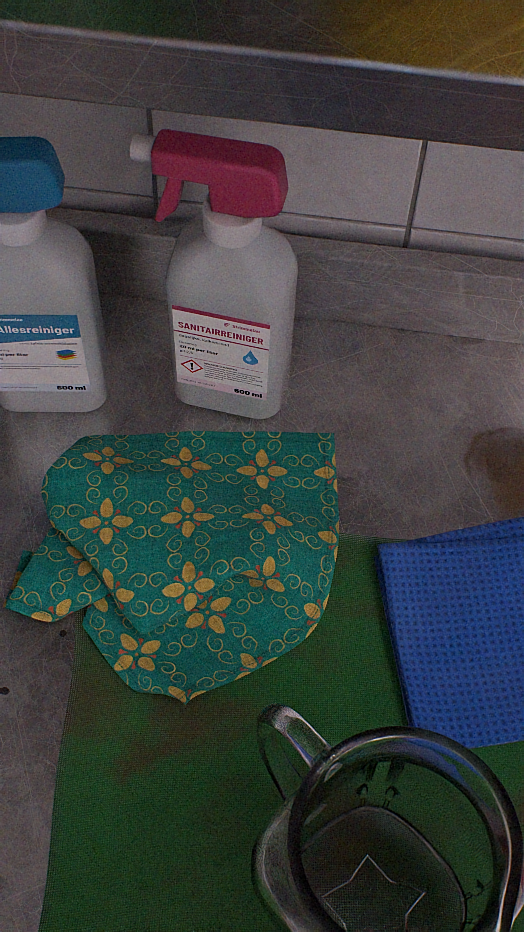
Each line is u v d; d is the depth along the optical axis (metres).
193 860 0.765
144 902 0.751
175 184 0.754
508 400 0.948
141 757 0.797
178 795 0.785
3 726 0.807
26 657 0.832
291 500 0.891
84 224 0.925
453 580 0.854
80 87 0.446
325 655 0.836
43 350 0.852
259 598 0.849
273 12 0.430
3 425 0.926
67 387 0.893
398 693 0.824
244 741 0.804
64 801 0.781
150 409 0.936
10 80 0.447
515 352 0.972
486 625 0.837
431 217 0.912
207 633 0.841
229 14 0.429
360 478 0.909
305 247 0.919
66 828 0.773
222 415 0.935
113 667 0.823
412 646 0.826
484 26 0.429
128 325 0.977
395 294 0.942
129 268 0.958
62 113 0.869
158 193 0.929
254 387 0.886
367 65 0.420
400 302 0.950
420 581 0.851
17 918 0.746
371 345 0.972
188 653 0.832
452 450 0.924
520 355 0.970
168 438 0.920
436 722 0.800
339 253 0.916
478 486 0.908
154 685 0.809
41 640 0.838
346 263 0.918
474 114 0.432
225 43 0.422
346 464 0.915
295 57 0.421
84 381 0.887
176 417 0.933
